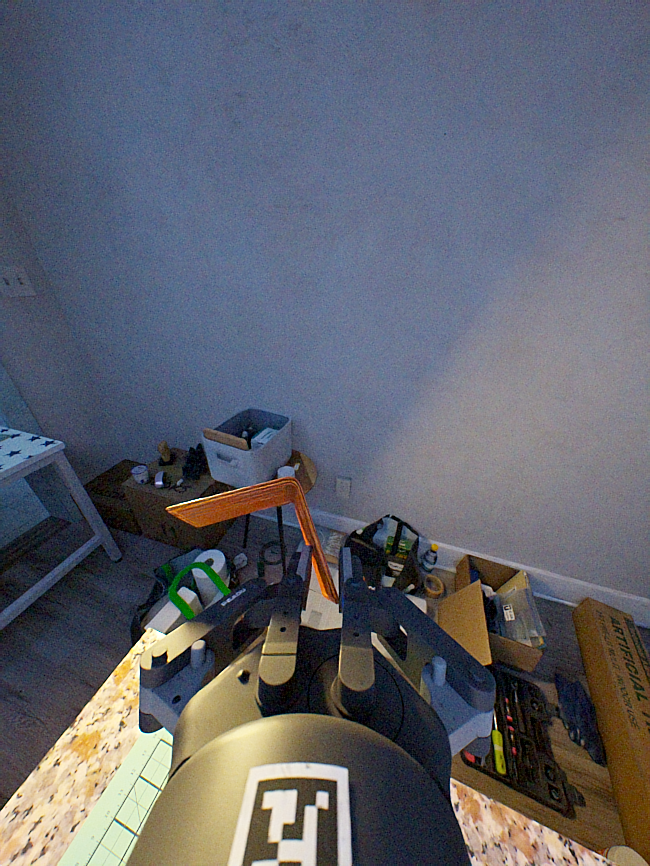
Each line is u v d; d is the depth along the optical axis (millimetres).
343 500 1455
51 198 1056
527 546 1281
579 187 683
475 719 93
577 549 1215
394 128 717
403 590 1223
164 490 1282
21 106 927
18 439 1021
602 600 1293
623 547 1150
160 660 98
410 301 904
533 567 1335
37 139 965
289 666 91
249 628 138
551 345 861
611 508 1078
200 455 1411
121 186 967
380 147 741
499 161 697
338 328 1010
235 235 946
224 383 1277
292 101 743
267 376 1195
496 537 1303
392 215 806
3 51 865
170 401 1429
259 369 1188
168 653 101
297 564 172
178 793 55
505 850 257
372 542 1393
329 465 1357
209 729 79
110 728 303
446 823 55
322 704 88
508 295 827
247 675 95
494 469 1128
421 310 908
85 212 1048
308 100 734
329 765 53
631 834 792
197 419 1442
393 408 1112
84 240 1106
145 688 96
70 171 988
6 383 1172
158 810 55
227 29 710
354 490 1397
